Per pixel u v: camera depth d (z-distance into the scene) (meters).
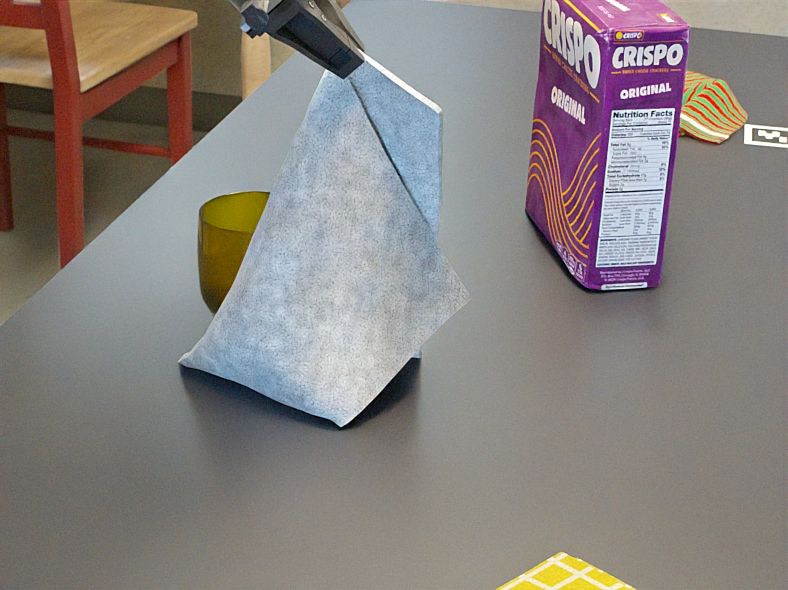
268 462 1.023
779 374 1.144
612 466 1.029
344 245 1.043
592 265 1.240
